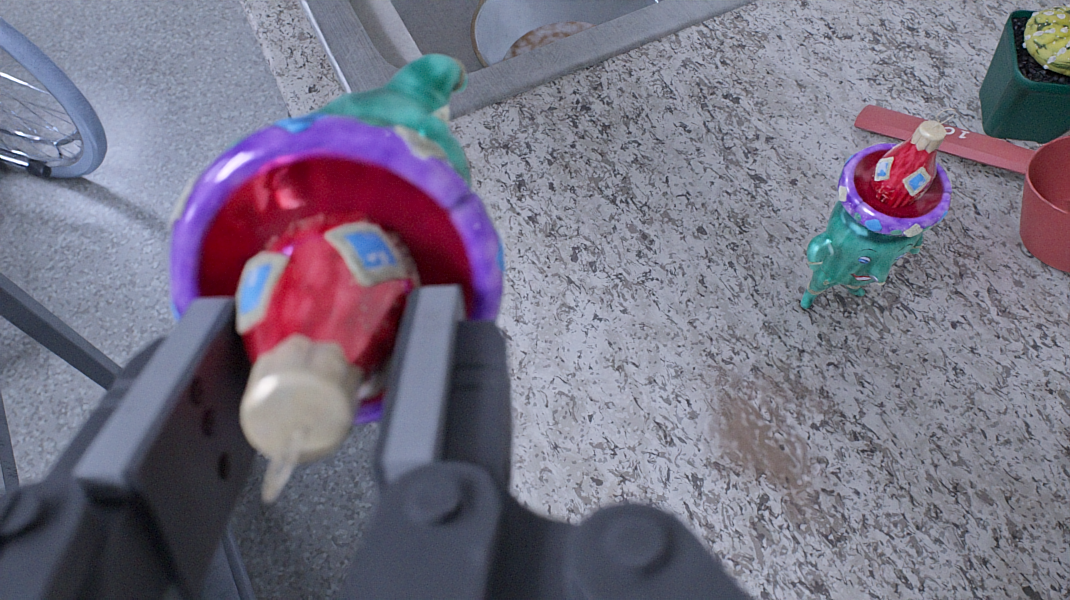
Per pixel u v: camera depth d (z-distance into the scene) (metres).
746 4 0.625
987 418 0.449
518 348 0.480
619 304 0.493
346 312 0.096
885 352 0.471
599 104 0.578
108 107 1.822
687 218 0.524
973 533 0.417
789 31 0.609
